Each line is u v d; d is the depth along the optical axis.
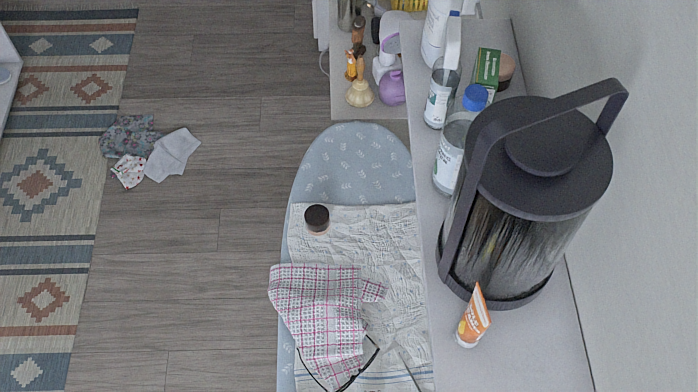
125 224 2.622
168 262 2.535
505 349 1.020
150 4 3.282
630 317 0.870
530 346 1.022
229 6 3.277
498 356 1.014
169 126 2.881
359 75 1.766
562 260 1.100
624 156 0.878
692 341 0.720
